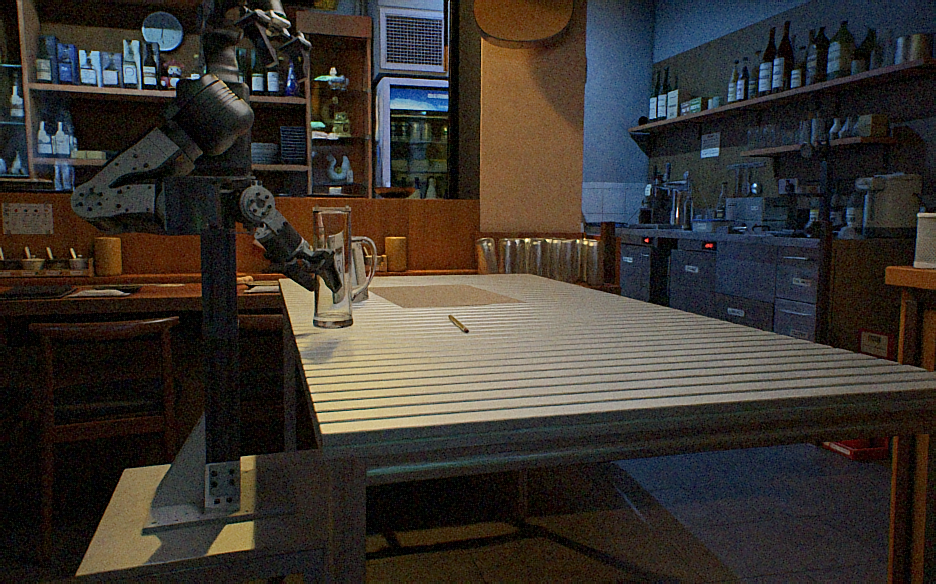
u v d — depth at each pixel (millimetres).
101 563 1102
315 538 1176
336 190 2967
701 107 4771
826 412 784
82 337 2012
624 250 4904
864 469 2835
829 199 3372
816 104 3318
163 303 2224
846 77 3498
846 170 3770
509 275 2178
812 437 794
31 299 2139
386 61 4560
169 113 1075
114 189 1045
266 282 2449
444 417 685
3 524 2310
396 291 1730
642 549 2135
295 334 1139
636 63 5628
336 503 649
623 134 5659
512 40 2737
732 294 3745
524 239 2807
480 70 2928
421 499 2477
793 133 4143
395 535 2207
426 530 2242
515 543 2160
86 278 2544
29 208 2563
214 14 1327
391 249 2818
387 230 2890
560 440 708
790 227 4010
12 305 2123
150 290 2393
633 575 1985
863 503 2509
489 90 2930
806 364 941
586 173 5612
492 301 1553
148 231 1090
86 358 2426
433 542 2163
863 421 812
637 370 894
